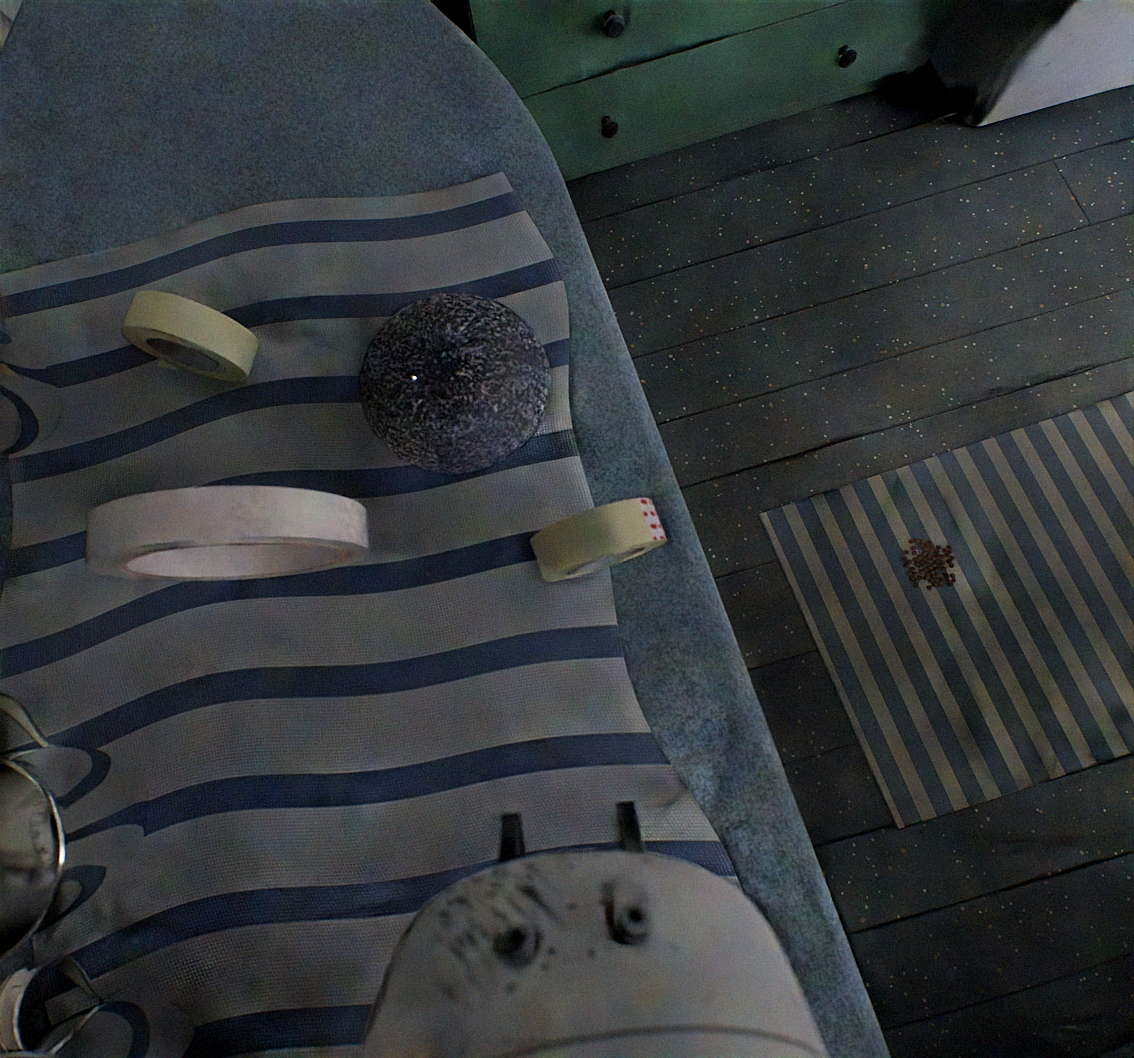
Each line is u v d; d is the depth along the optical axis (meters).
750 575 1.141
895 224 1.268
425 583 0.288
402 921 0.258
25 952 0.267
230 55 0.362
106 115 0.360
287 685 0.282
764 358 1.227
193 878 0.268
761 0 1.007
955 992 0.982
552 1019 0.082
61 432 0.317
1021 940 0.990
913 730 1.059
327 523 0.222
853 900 1.019
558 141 1.174
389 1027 0.092
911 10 1.108
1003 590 1.096
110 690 0.287
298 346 0.318
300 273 0.327
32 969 0.213
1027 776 1.032
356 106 0.348
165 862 0.270
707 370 1.230
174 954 0.262
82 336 0.328
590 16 0.953
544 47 0.981
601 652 0.275
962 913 1.004
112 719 0.284
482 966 0.092
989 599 1.095
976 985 0.982
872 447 1.174
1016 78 1.142
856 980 0.245
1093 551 1.099
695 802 0.259
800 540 1.140
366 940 0.258
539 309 0.312
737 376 1.223
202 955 0.261
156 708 0.284
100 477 0.310
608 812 0.261
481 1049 0.080
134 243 0.338
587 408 0.301
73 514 0.307
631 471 0.293
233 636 0.289
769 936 0.104
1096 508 1.114
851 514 1.143
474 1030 0.083
